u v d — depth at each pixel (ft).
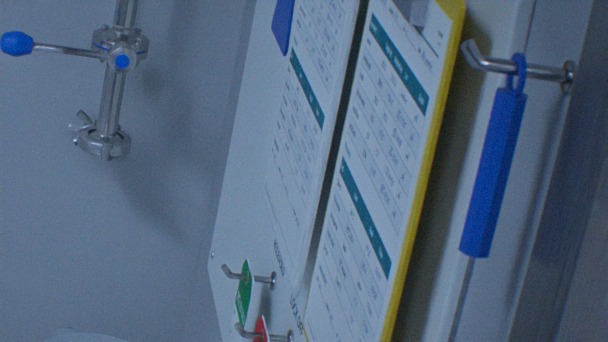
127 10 6.111
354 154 3.687
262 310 5.052
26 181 6.694
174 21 6.485
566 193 2.608
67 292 6.883
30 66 6.519
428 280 3.279
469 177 3.092
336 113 3.989
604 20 2.525
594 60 2.551
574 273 2.540
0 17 6.439
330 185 4.318
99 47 6.131
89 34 6.485
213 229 6.552
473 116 3.115
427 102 3.124
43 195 6.720
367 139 3.580
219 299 5.919
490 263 3.018
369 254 3.428
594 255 2.531
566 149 2.634
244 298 4.908
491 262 3.013
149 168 6.703
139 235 6.807
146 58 6.534
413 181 3.154
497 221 3.009
